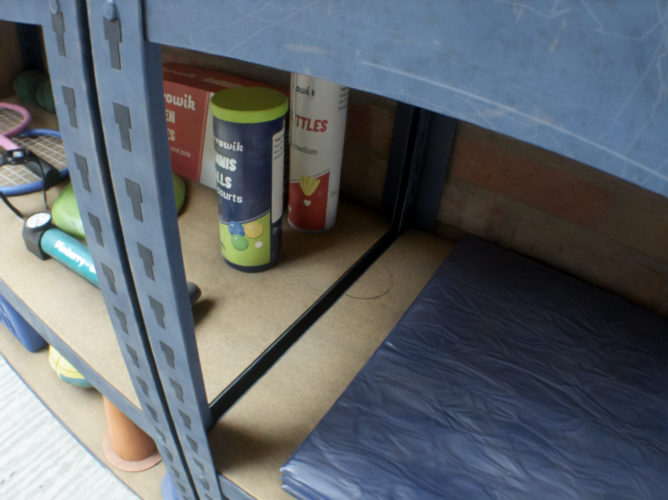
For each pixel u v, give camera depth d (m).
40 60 1.053
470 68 0.105
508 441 0.363
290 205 0.642
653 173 0.092
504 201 0.594
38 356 0.921
